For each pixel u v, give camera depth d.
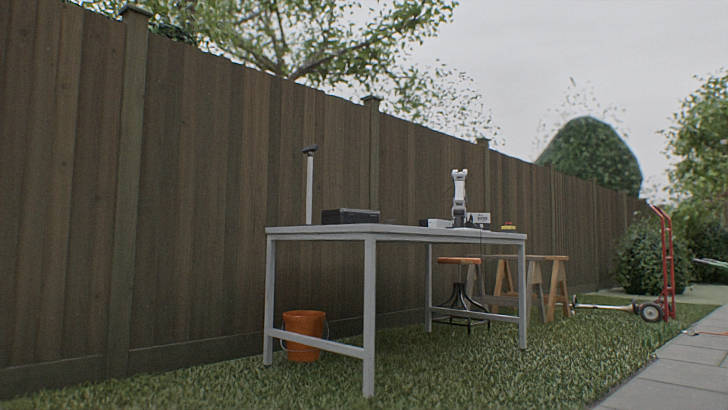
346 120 3.516
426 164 4.247
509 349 3.087
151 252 2.400
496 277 4.830
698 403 2.077
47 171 2.080
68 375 2.100
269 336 2.586
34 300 2.022
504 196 5.363
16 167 1.999
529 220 5.833
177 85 2.549
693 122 7.714
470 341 3.291
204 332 2.587
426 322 3.649
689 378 2.485
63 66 2.155
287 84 3.116
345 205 3.461
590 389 2.204
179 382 2.192
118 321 2.247
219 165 2.714
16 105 2.013
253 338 2.816
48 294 2.066
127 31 2.354
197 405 1.914
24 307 1.998
